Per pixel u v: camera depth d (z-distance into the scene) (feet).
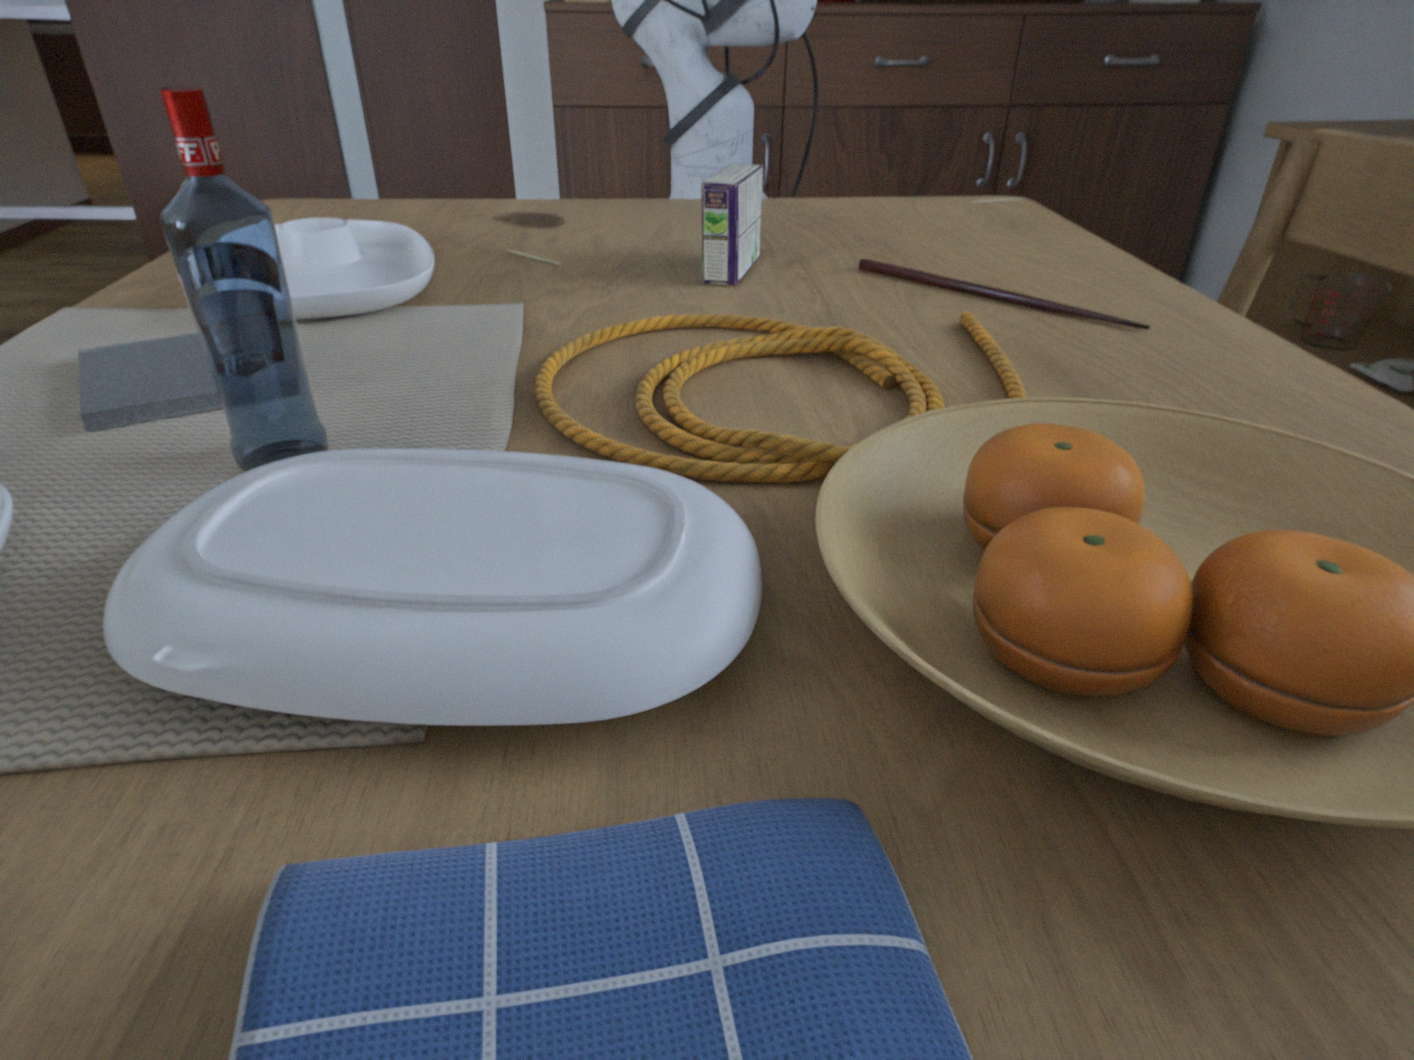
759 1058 0.601
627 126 6.413
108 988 0.671
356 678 0.835
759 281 2.253
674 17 3.627
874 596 1.006
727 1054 0.605
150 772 0.850
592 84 6.261
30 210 9.822
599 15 6.053
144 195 8.225
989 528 1.103
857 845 0.748
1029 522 0.941
